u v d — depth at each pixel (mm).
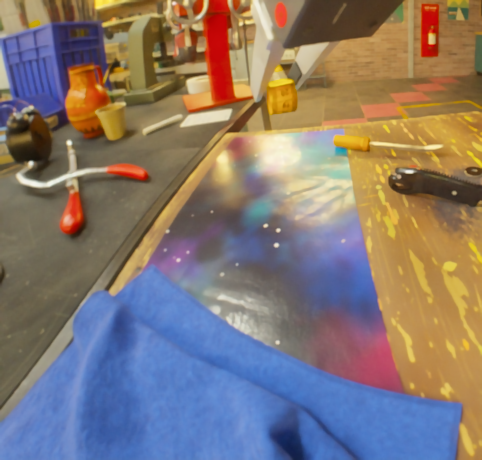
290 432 65
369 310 173
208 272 178
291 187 342
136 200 256
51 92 428
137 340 83
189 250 197
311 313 163
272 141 488
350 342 142
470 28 5371
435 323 162
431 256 235
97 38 625
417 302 183
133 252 177
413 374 120
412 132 555
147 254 171
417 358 132
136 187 285
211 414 61
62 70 441
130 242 184
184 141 474
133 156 373
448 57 5390
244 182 340
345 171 395
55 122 402
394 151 469
